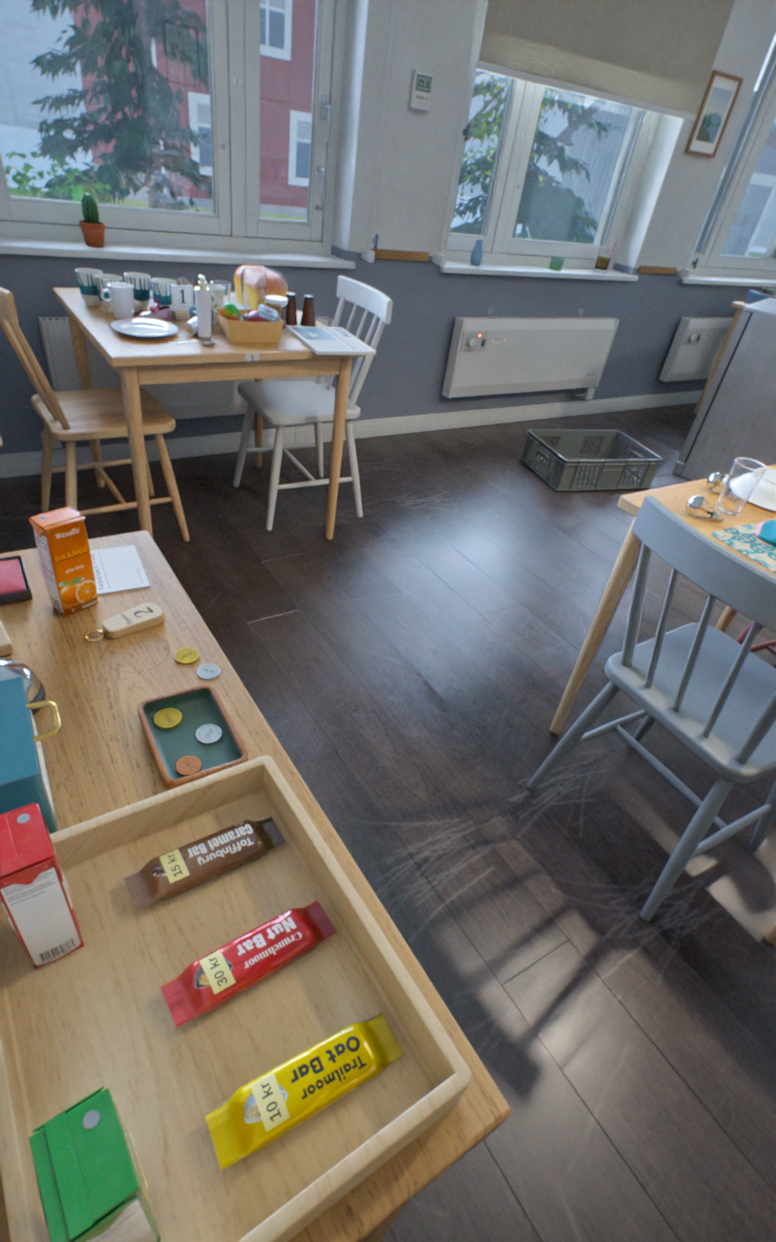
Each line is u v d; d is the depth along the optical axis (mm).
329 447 3278
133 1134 381
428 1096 382
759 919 1455
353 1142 391
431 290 3146
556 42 2729
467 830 1546
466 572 2485
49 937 428
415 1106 377
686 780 1768
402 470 3168
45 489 2369
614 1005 1263
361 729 1763
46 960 443
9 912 393
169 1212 356
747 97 3477
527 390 3767
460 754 1738
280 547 2454
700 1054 1212
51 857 387
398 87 2543
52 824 516
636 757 1813
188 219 2559
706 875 1531
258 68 2402
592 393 4169
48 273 2295
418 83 2552
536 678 2033
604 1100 1131
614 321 3819
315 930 479
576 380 3923
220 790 553
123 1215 279
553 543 2768
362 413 3358
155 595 809
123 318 1978
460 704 1893
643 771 1774
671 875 1346
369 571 2401
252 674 1879
